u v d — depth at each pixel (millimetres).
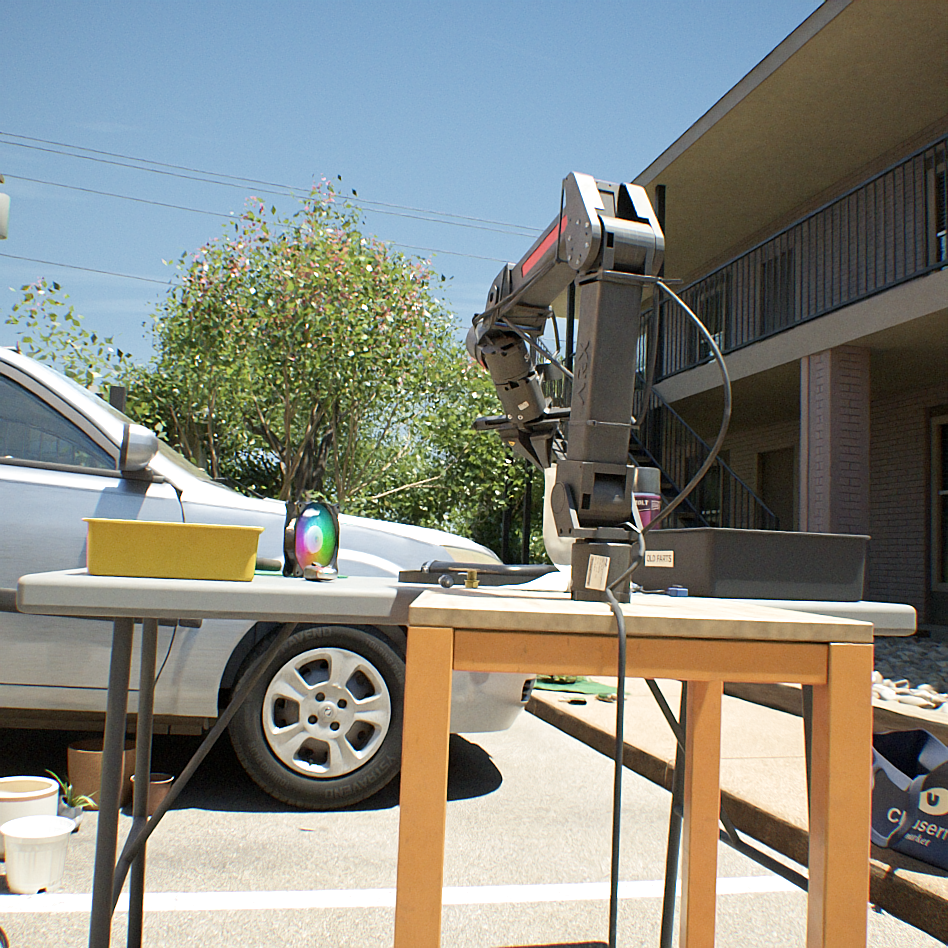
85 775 2651
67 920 1868
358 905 2041
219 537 1147
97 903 1100
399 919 692
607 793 3158
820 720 726
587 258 926
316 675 2837
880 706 3863
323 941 1838
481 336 1228
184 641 2721
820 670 715
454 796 3035
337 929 1902
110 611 1072
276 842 2462
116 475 2789
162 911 1947
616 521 949
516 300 1077
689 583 1361
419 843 698
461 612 714
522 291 1055
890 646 6953
